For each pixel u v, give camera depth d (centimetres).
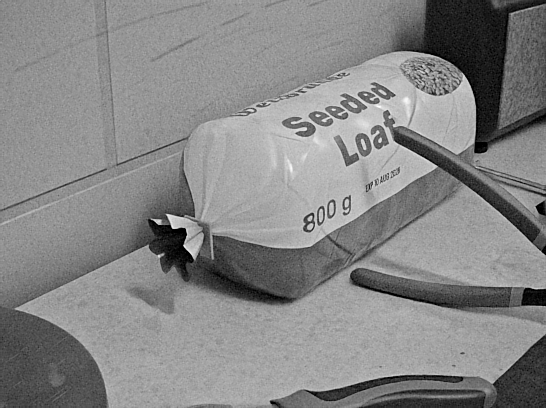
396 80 59.0
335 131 51.8
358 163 52.5
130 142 57.2
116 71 54.3
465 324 50.7
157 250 49.8
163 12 55.8
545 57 75.5
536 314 51.6
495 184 47.8
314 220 49.7
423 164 59.1
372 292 54.2
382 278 53.6
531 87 75.3
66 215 54.8
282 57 66.8
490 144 77.6
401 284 53.1
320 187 49.8
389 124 55.3
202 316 51.7
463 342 49.0
